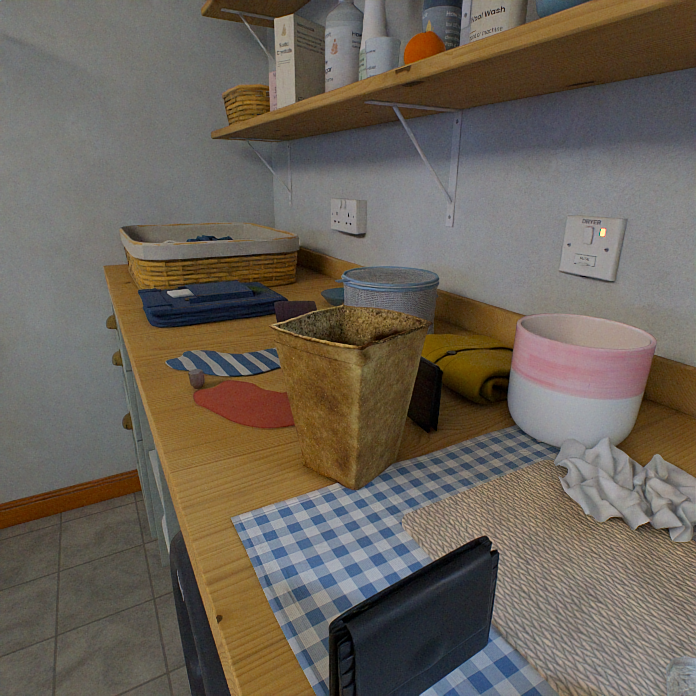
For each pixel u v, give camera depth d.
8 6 1.276
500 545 0.371
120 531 1.640
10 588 1.408
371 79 0.708
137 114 1.494
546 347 0.480
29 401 1.584
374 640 0.218
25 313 1.504
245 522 0.396
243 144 1.676
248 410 0.582
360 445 0.414
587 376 0.463
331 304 1.094
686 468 0.481
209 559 0.359
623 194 0.639
